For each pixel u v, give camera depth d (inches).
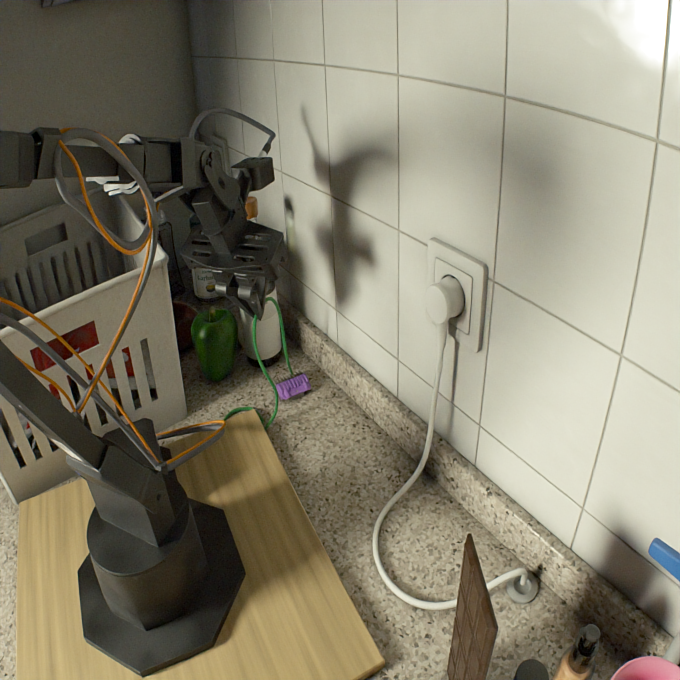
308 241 31.24
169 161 18.41
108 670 17.01
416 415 26.22
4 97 31.43
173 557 18.07
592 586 17.69
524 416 19.72
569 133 14.63
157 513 17.90
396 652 18.46
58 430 13.87
